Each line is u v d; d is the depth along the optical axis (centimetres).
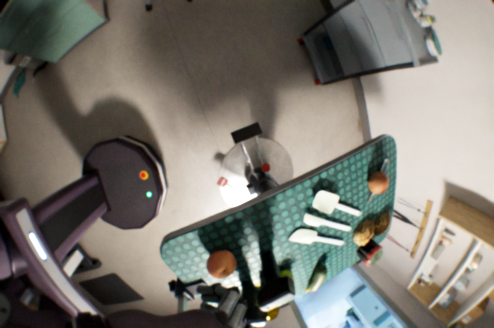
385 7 32.3
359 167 45.7
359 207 51.0
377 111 109.9
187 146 108.4
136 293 133.4
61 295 15.8
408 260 112.2
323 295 211.9
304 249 49.9
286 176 129.2
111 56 75.6
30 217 14.6
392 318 151.5
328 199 44.3
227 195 123.1
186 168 112.4
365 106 119.8
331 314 260.4
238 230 41.9
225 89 103.3
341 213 49.2
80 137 85.0
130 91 88.1
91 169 73.2
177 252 39.9
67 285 19.4
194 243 40.2
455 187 56.9
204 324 9.3
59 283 17.0
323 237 49.8
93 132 87.6
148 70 87.2
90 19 45.9
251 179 115.1
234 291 15.7
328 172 43.2
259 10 89.3
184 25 82.8
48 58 42.1
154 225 118.2
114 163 76.6
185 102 100.0
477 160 36.6
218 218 40.0
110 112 87.9
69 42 48.4
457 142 49.7
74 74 68.9
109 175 77.4
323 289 204.1
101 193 76.3
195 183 116.8
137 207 86.6
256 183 104.9
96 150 71.5
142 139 99.5
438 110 57.0
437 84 50.1
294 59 106.4
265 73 105.6
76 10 30.4
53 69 58.2
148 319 7.8
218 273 35.3
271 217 43.0
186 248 40.2
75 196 53.4
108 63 76.6
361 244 54.0
